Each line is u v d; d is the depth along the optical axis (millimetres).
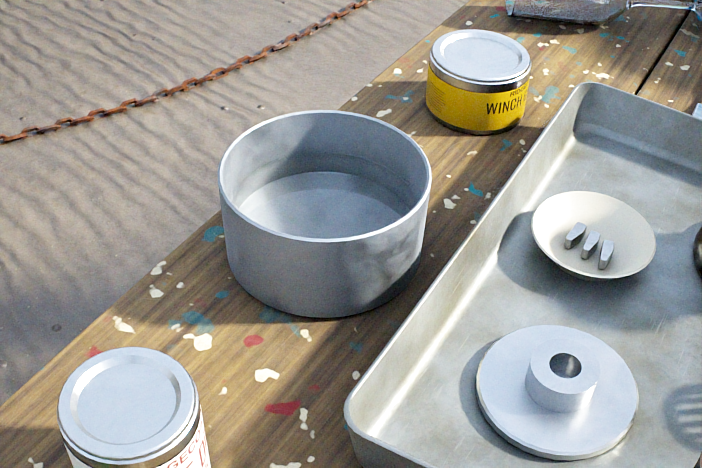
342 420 512
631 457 489
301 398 523
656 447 494
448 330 559
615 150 708
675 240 628
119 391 433
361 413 485
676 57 837
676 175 686
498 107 705
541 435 491
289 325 566
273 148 624
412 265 582
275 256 537
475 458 489
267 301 570
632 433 501
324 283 544
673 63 828
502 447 495
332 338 559
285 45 4189
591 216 635
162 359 446
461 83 694
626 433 498
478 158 700
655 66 823
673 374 535
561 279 596
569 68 809
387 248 541
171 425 416
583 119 724
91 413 423
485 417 508
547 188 668
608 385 518
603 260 593
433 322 545
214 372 536
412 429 504
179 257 609
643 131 706
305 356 547
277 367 540
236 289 588
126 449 404
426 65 802
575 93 699
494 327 563
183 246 618
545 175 674
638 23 886
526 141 719
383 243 535
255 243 540
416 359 535
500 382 520
